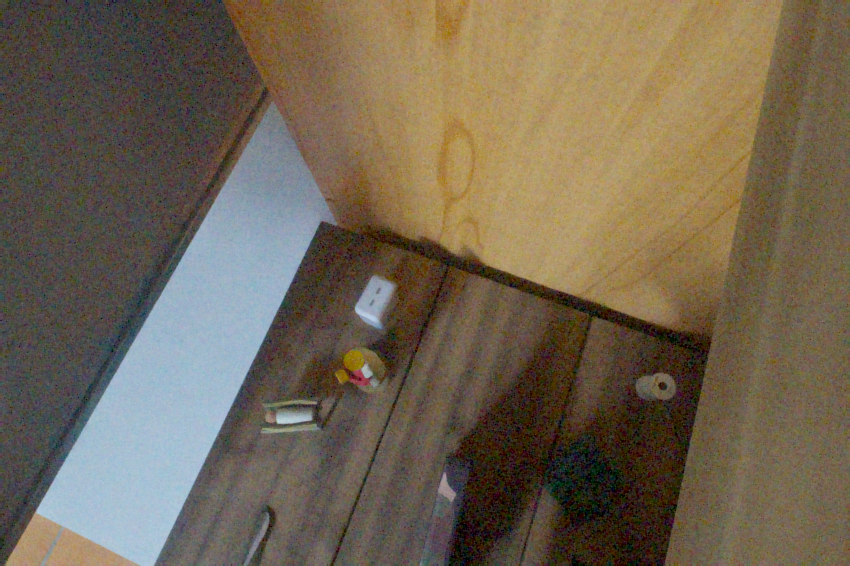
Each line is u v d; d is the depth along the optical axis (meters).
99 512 1.021
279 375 0.576
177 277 1.179
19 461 0.449
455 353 0.577
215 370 1.106
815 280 0.092
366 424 0.555
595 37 0.244
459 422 0.553
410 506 0.528
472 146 0.378
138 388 1.099
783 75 0.119
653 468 0.531
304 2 0.298
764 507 0.080
